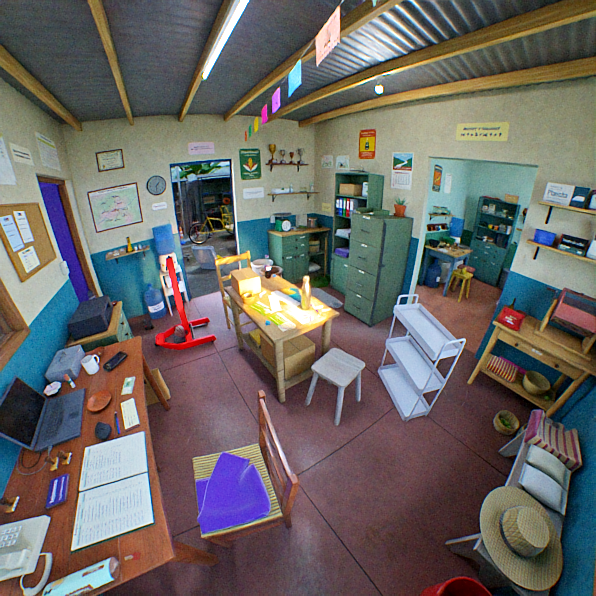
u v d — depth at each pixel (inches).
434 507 39.22
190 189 290.43
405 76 53.89
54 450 24.90
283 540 36.15
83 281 88.98
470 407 63.83
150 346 96.08
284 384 69.33
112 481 23.07
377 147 98.89
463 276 124.09
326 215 148.81
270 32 37.27
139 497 21.91
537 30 21.27
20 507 16.84
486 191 143.91
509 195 123.78
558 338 48.17
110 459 25.67
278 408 70.85
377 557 31.88
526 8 20.32
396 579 27.80
